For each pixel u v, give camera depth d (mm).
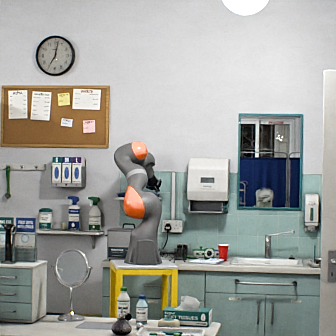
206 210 6116
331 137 4529
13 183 6351
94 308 6254
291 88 6055
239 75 6110
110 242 5688
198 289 5561
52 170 6178
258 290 5504
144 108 6210
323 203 4534
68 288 6284
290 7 6060
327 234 4529
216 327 3964
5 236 4051
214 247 6118
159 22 6198
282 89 6064
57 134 6293
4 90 6356
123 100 6233
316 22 6032
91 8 6273
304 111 6041
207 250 5887
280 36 6069
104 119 6242
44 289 4164
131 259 5221
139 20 6220
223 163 5971
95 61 6266
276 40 6073
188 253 6145
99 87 6244
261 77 6087
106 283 5652
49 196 6310
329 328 4523
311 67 6035
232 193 6103
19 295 3962
